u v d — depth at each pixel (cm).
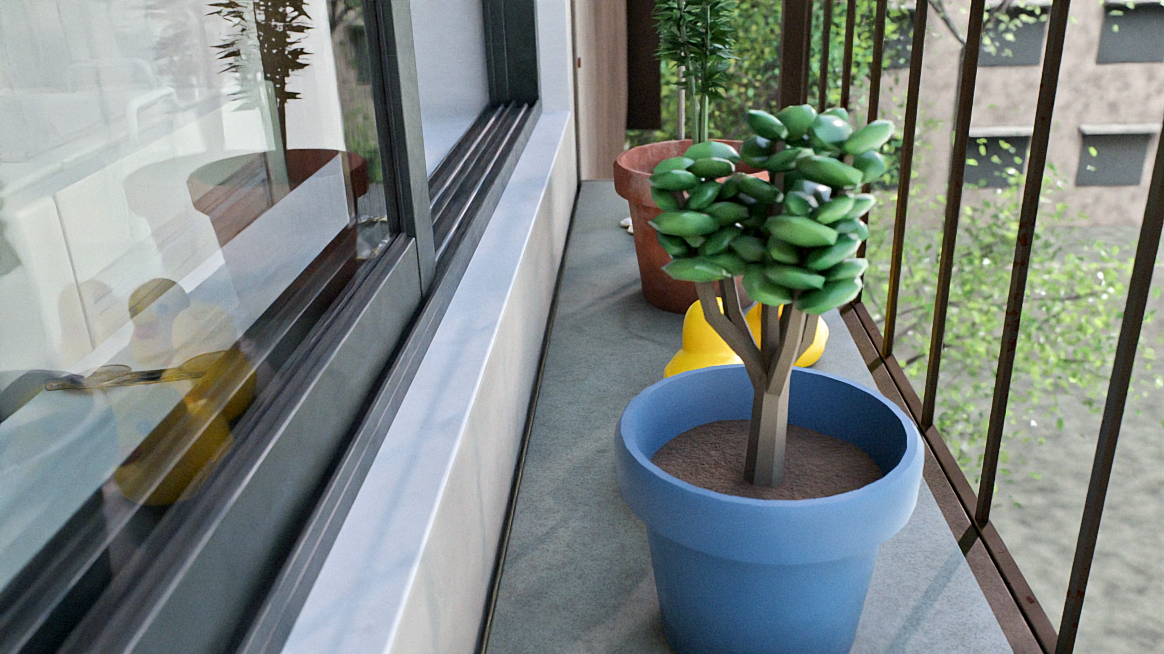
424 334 51.7
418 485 39.9
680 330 79.1
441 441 43.3
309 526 33.8
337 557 35.6
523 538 53.2
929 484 56.8
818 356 71.3
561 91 115.4
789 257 34.5
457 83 115.6
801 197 33.9
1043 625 45.4
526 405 67.8
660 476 38.1
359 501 39.0
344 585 34.0
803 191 34.8
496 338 54.4
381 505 38.7
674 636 43.5
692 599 40.8
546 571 50.4
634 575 49.8
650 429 44.6
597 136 188.7
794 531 36.0
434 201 74.5
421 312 52.2
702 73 78.5
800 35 116.0
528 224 73.8
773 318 39.3
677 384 46.1
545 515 55.1
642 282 84.8
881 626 45.7
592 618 46.9
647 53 693.6
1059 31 42.9
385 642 31.3
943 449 60.4
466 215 72.3
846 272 34.6
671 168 38.2
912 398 66.8
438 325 55.2
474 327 55.3
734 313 40.1
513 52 111.0
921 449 39.8
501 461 55.5
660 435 45.3
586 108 149.9
